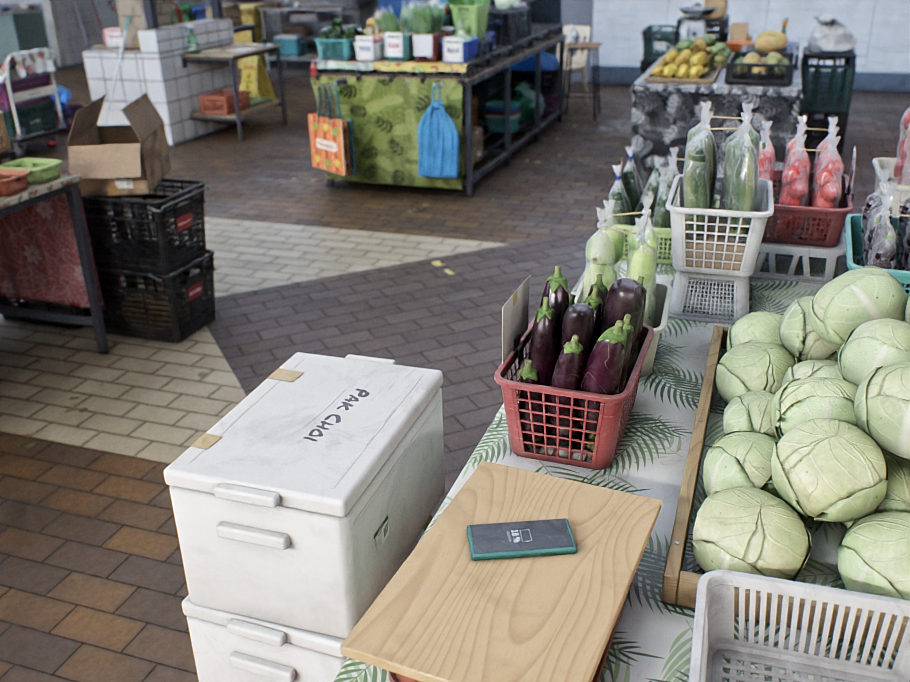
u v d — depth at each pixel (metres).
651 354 1.940
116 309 4.345
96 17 14.546
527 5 8.256
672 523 1.481
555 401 1.592
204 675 1.791
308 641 1.636
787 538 1.268
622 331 1.493
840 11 10.167
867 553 1.240
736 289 2.199
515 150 7.592
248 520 1.575
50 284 4.249
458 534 1.295
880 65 10.252
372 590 1.666
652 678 1.175
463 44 6.155
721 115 5.580
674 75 5.945
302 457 1.621
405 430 1.743
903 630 1.196
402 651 1.086
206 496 1.587
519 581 1.198
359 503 1.559
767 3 10.379
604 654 1.212
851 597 1.146
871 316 1.580
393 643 1.098
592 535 1.286
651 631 1.254
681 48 6.359
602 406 1.555
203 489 1.579
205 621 1.730
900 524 1.253
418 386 1.866
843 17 10.182
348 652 1.094
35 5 13.649
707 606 1.183
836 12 10.185
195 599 1.706
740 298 2.204
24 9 13.549
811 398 1.452
